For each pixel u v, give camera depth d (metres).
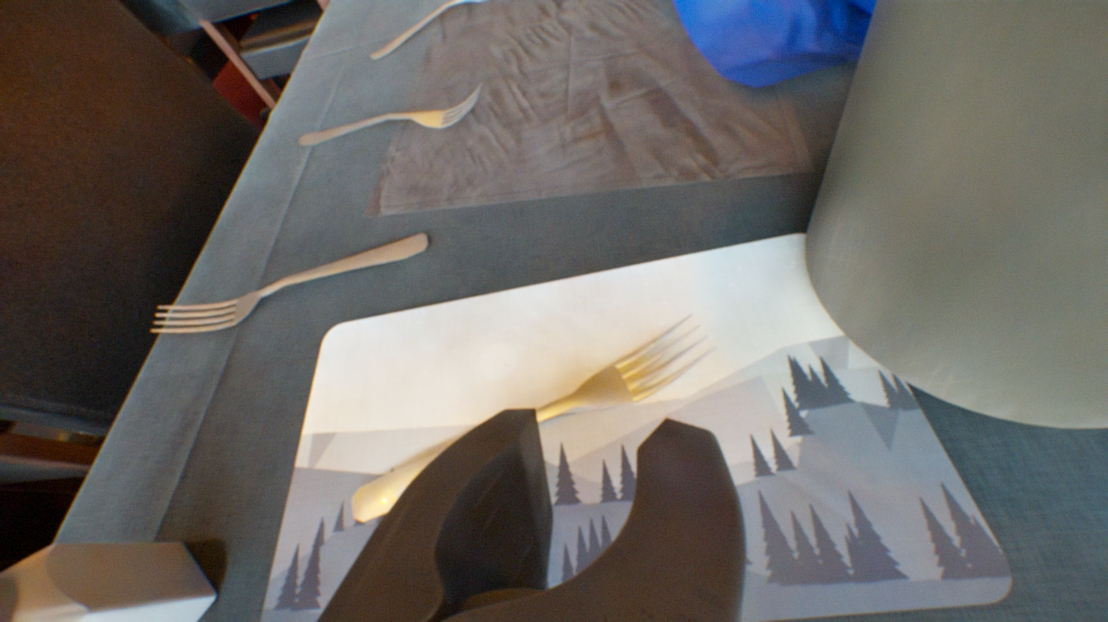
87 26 0.416
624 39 0.374
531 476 0.138
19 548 1.122
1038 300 0.113
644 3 0.397
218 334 0.297
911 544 0.158
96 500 0.249
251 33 1.345
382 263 0.294
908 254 0.137
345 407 0.242
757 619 0.157
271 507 0.223
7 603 0.147
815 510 0.170
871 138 0.132
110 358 0.384
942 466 0.168
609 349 0.225
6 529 1.162
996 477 0.164
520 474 0.127
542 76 0.372
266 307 0.301
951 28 0.093
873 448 0.176
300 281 0.291
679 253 0.248
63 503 1.164
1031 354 0.130
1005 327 0.127
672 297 0.233
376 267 0.297
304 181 0.371
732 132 0.287
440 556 0.089
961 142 0.102
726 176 0.269
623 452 0.197
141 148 0.439
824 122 0.275
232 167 0.535
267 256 0.329
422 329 0.259
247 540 0.216
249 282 0.318
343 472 0.222
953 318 0.139
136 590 0.178
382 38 0.484
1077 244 0.096
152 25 1.337
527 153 0.323
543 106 0.349
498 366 0.234
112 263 0.396
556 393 0.219
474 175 0.323
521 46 0.406
